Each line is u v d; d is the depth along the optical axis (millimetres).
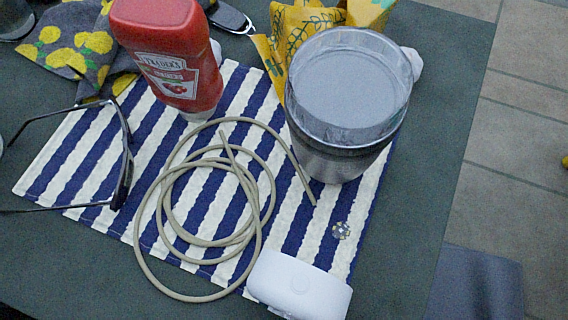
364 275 393
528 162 1401
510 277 1176
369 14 430
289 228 412
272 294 301
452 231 1304
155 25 318
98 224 417
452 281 1233
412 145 452
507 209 1331
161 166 444
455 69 494
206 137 458
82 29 522
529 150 1420
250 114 470
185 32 318
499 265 1195
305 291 298
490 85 1539
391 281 390
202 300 381
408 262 397
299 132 311
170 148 453
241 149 445
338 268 394
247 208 421
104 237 414
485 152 1420
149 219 419
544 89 1526
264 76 493
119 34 331
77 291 392
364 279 391
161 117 471
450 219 1320
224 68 499
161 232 407
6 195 436
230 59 508
